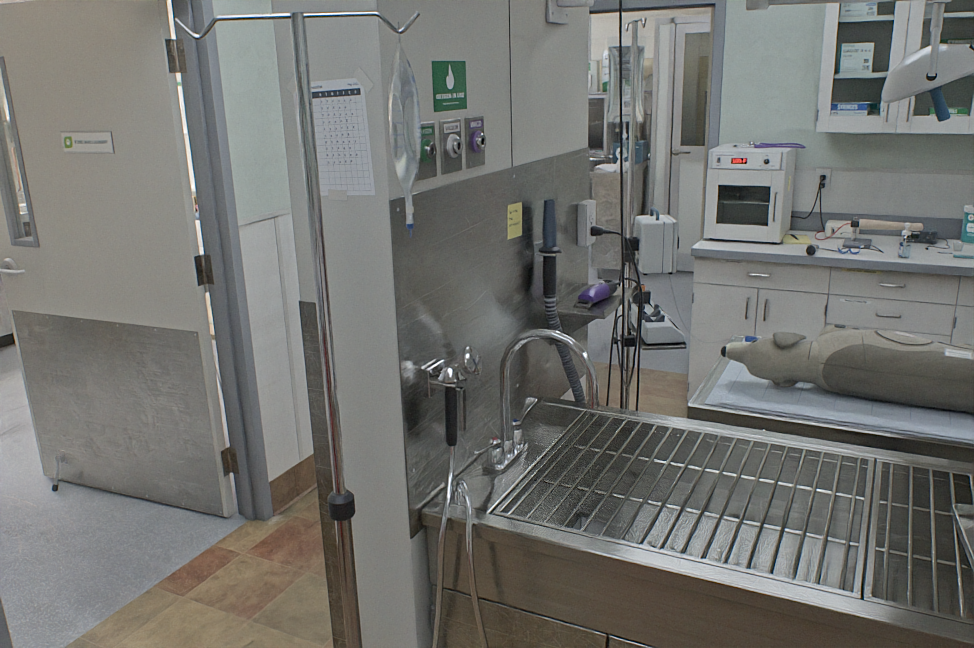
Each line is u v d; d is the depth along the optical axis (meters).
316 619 2.709
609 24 8.373
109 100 2.947
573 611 1.518
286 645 2.588
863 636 1.276
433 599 1.670
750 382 2.307
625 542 1.464
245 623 2.698
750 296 3.858
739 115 4.199
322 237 1.087
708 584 1.352
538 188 1.948
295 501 3.471
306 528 3.262
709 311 3.968
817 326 3.758
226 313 3.062
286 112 1.432
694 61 7.932
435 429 1.619
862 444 1.990
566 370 2.071
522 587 1.557
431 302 1.548
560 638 1.549
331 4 1.330
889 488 1.621
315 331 1.542
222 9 2.825
